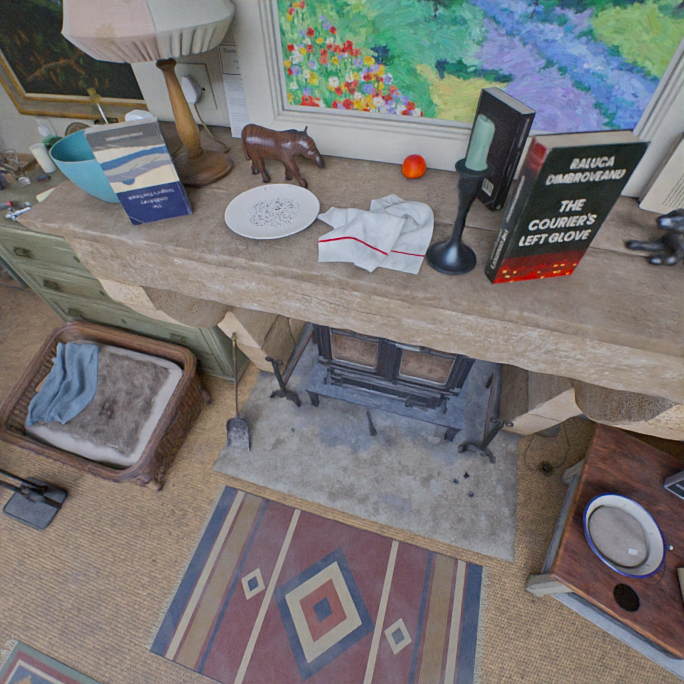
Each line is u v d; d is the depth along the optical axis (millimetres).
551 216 537
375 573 1545
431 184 843
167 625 1444
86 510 1723
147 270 899
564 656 1358
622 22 611
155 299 1033
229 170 892
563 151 456
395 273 663
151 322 1799
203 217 785
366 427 1937
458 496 1714
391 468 1803
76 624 1449
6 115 1922
